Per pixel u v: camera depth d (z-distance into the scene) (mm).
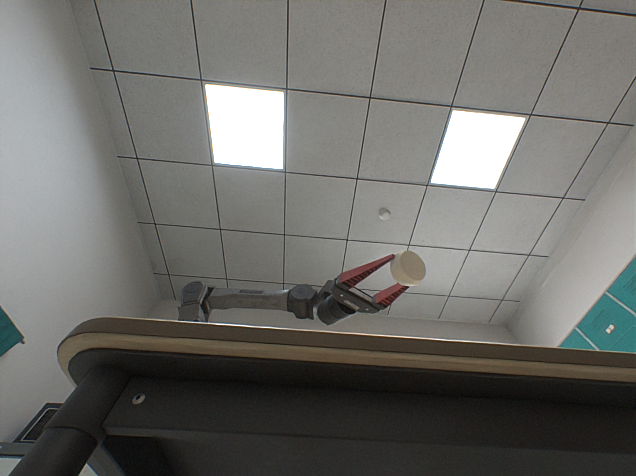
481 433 216
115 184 2199
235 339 220
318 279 2822
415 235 2530
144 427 199
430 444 208
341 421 214
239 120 2021
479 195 2314
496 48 1773
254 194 2329
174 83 1897
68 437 183
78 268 1916
